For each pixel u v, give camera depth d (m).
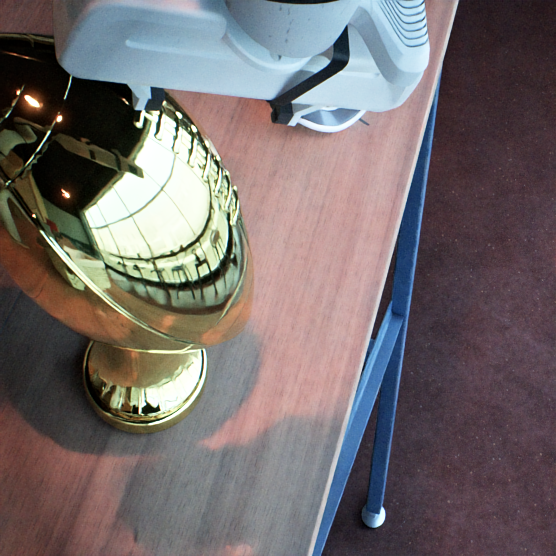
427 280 2.514
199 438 0.972
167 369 0.954
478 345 2.446
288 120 0.706
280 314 1.053
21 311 1.007
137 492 0.937
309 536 0.942
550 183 2.734
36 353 0.988
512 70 2.917
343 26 0.571
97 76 0.605
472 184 2.688
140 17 0.561
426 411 2.335
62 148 0.758
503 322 2.491
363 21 0.585
